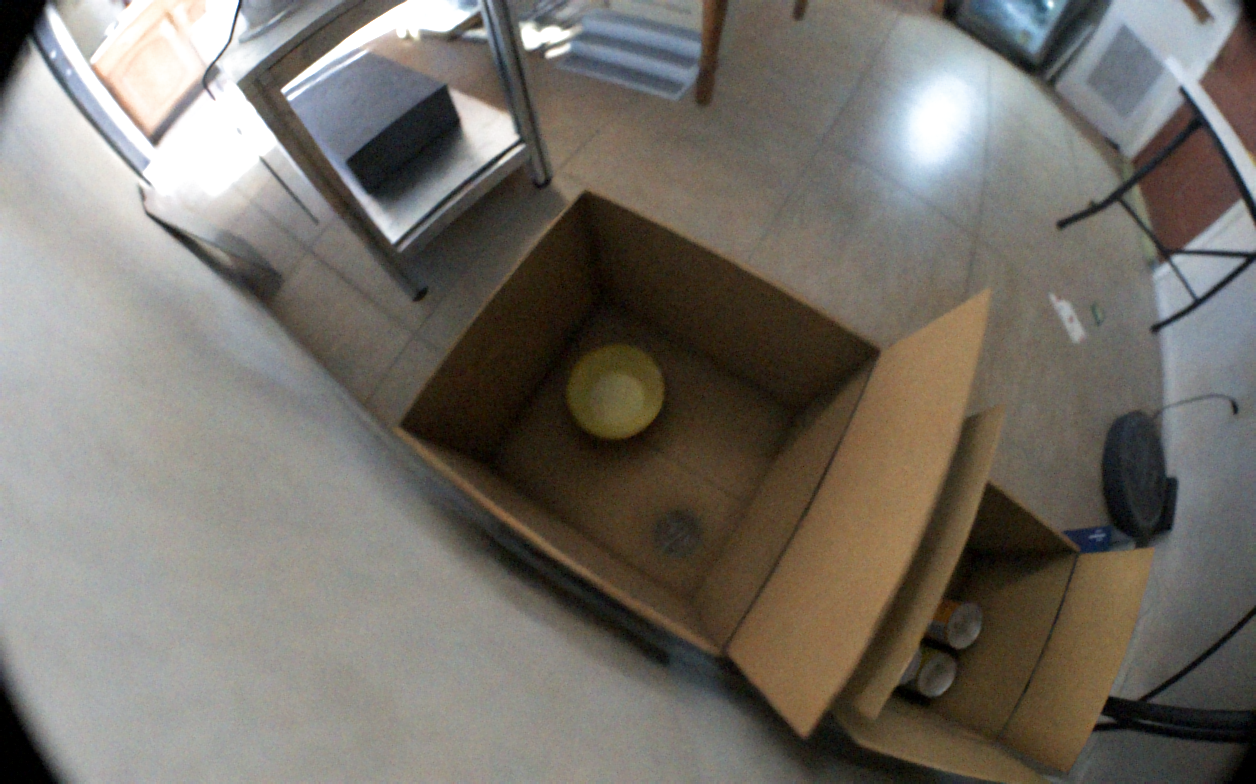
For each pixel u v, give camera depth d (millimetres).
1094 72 956
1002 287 824
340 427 519
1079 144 1088
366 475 430
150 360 188
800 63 1051
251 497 200
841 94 1008
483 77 1023
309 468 318
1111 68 849
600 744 216
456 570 370
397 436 718
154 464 129
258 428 291
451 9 978
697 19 907
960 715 424
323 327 785
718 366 754
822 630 255
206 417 220
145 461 122
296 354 677
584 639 408
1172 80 551
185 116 1238
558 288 604
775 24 1131
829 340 498
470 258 826
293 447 326
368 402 736
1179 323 709
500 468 701
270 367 473
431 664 198
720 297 563
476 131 746
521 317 554
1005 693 374
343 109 663
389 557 292
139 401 147
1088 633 300
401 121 648
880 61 1093
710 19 719
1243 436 335
